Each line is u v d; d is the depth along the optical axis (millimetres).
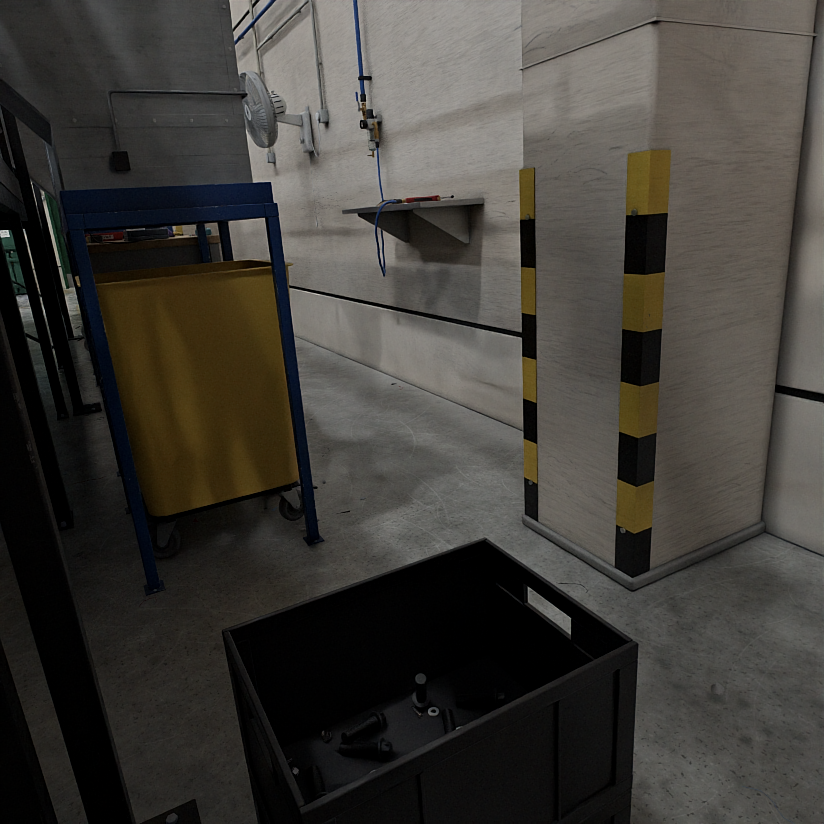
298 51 3969
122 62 1436
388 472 2337
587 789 733
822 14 1369
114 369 1587
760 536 1729
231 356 1704
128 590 1686
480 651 1003
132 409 1625
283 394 1807
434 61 2687
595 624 757
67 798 1073
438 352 3163
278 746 603
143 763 1133
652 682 1237
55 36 1368
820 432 1555
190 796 1060
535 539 1796
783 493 1674
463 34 2477
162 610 1586
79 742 811
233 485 1813
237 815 1020
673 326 1386
